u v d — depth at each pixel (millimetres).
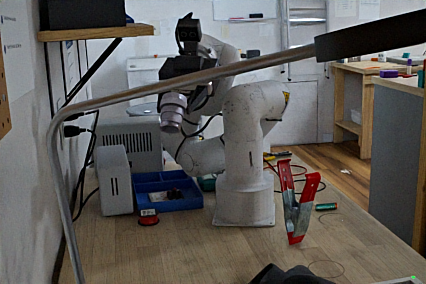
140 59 4348
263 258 892
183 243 964
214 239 976
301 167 1397
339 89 4770
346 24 4683
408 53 4431
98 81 4426
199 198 1124
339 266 850
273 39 4600
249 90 996
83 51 2060
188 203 1121
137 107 3122
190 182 1259
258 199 1018
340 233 977
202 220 1068
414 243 2580
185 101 875
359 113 4629
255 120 999
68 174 1246
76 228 1048
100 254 929
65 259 913
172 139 1162
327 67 4602
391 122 2730
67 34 924
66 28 956
